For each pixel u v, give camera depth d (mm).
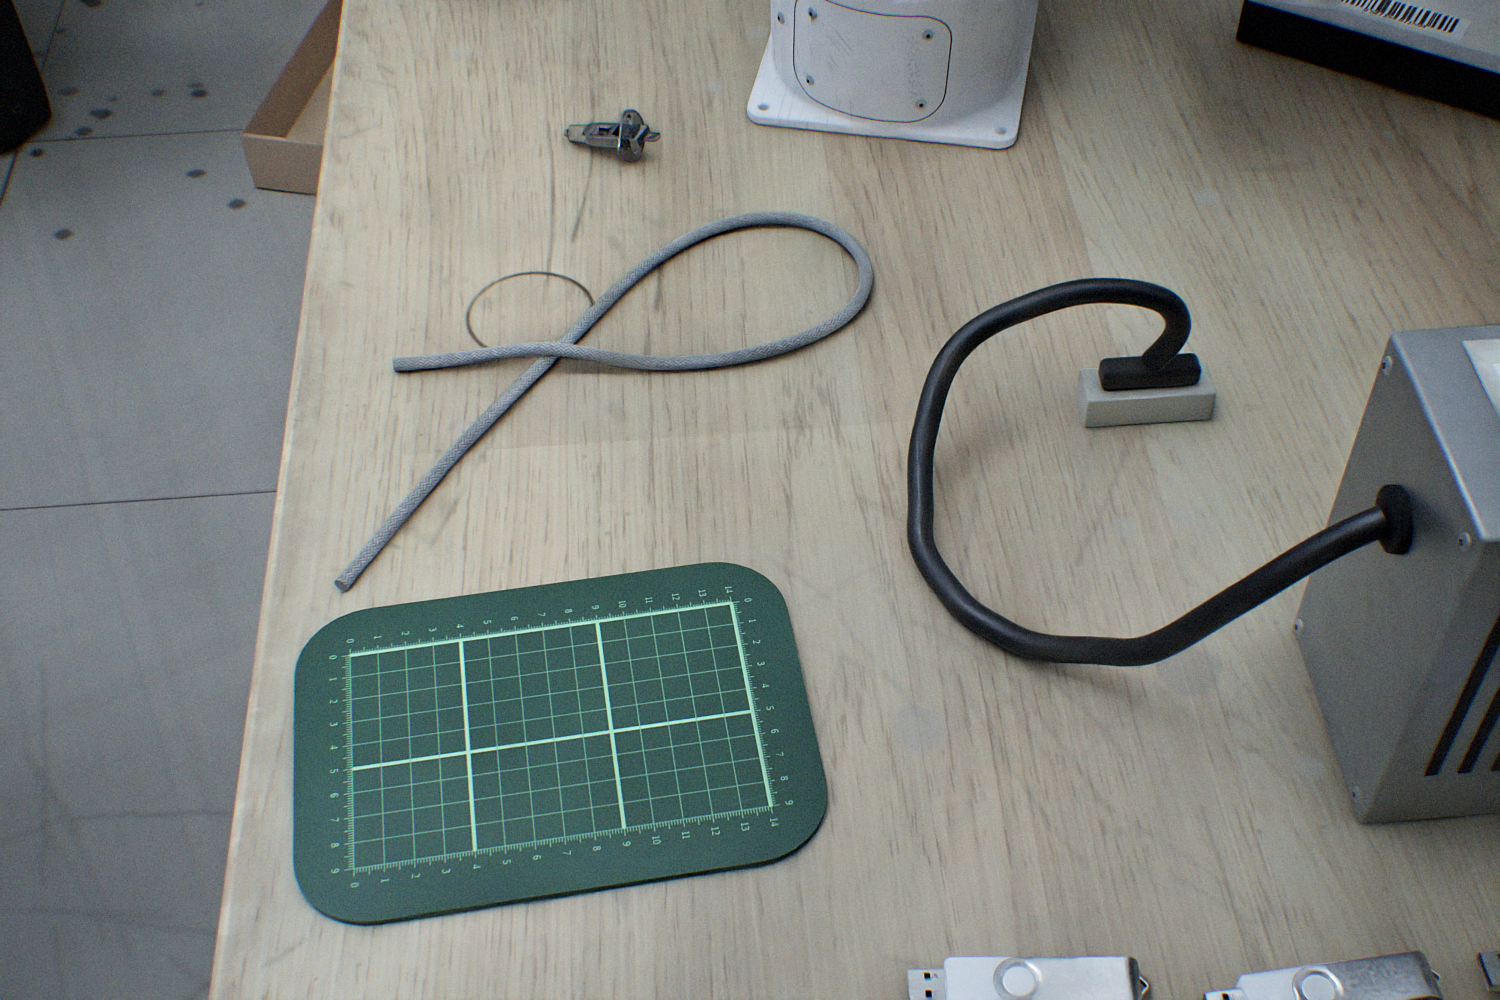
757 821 611
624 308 785
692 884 599
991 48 842
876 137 863
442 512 708
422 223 824
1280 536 697
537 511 708
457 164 852
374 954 583
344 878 598
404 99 886
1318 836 609
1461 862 602
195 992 1443
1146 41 913
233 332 1950
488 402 748
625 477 720
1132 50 908
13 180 2126
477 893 594
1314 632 641
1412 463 544
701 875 601
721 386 753
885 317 780
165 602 1705
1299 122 868
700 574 683
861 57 831
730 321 779
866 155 854
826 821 615
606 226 822
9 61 2088
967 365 760
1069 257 805
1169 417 734
